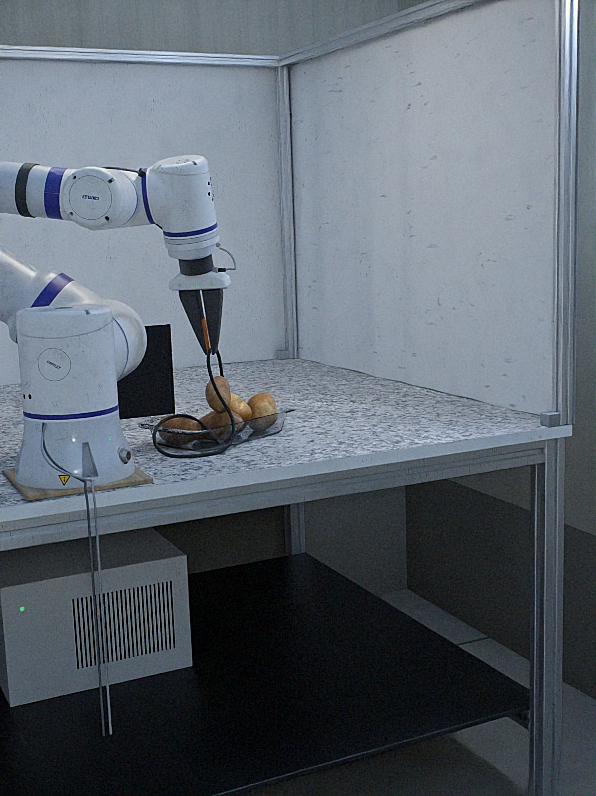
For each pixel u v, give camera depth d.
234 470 1.799
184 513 1.758
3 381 2.867
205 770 2.004
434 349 2.539
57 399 1.673
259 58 3.028
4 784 1.978
